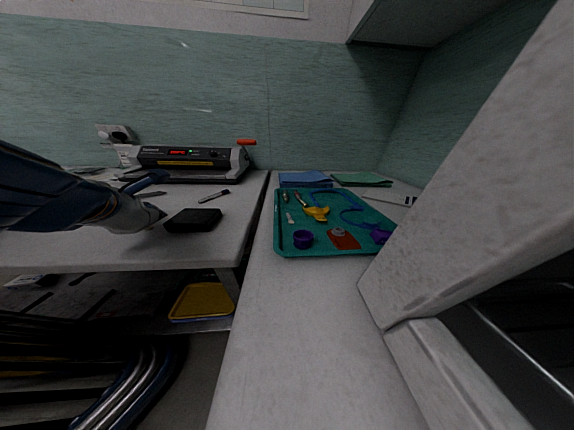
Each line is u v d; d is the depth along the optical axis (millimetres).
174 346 625
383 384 114
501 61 383
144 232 278
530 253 55
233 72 583
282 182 550
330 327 147
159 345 587
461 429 70
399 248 106
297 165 845
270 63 574
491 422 64
